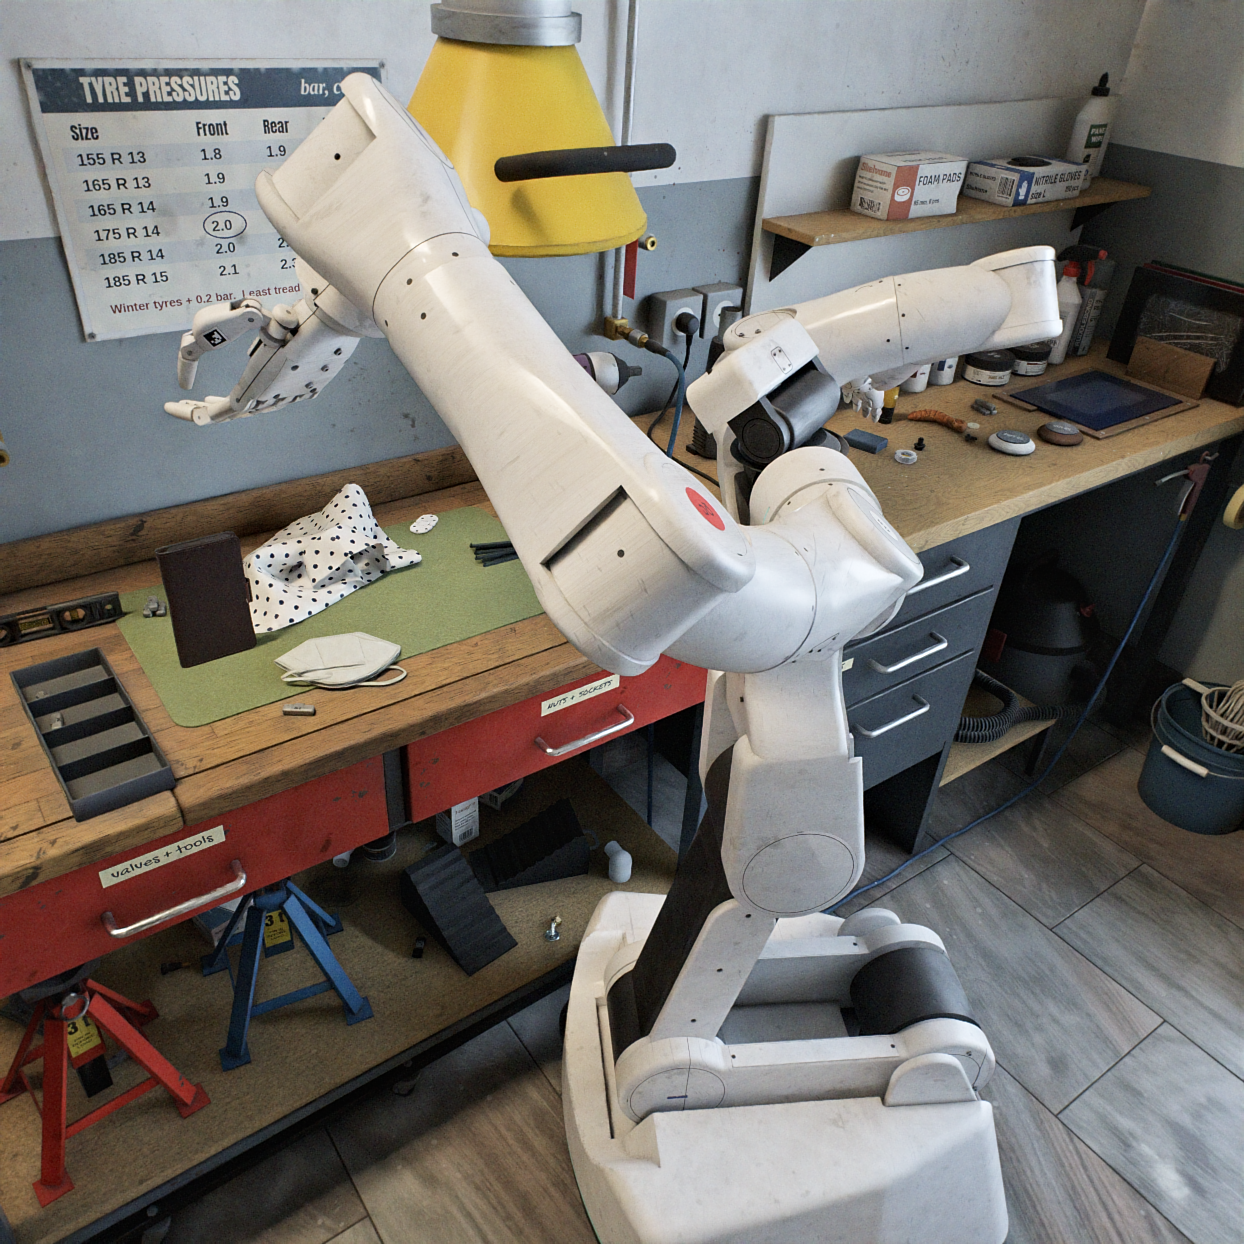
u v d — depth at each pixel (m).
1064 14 2.143
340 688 1.310
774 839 1.130
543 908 1.848
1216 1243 1.659
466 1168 1.679
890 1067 1.396
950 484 1.793
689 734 1.971
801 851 1.145
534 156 0.922
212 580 1.282
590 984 1.590
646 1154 1.344
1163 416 2.096
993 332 1.102
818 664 1.063
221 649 1.336
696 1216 1.266
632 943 1.497
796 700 1.072
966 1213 1.440
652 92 1.672
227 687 1.293
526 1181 1.667
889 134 1.977
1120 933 2.161
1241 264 2.266
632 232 1.071
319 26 1.346
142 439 1.463
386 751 1.265
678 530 0.509
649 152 0.964
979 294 1.080
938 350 1.108
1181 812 2.409
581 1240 1.599
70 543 1.453
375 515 1.686
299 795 1.240
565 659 1.389
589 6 1.543
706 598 0.535
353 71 1.389
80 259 1.308
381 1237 1.587
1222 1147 1.791
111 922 1.147
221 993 1.670
